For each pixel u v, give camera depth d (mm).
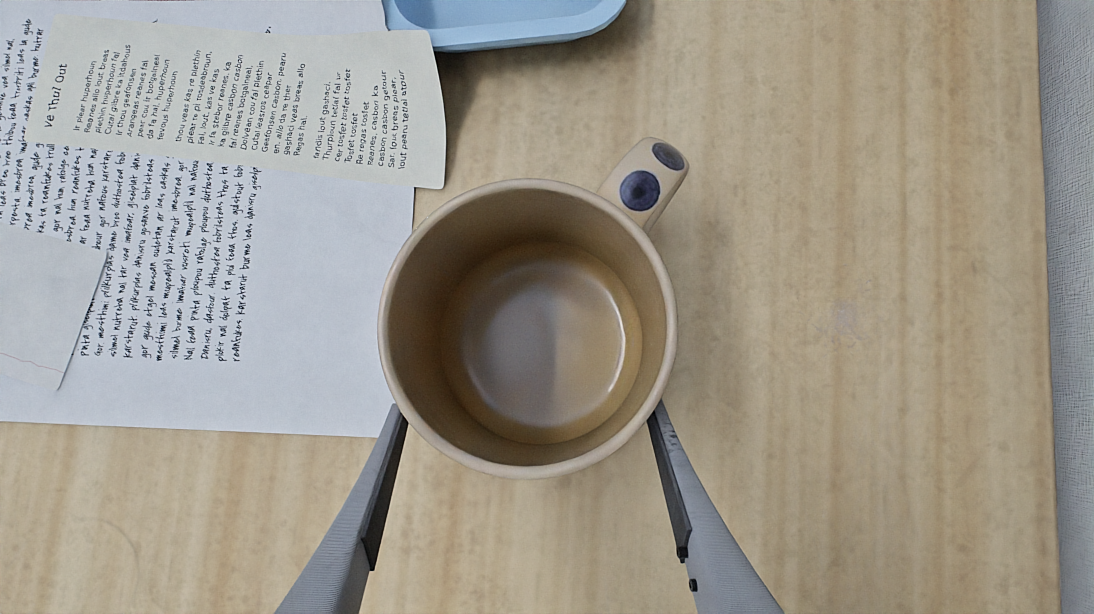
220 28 269
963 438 232
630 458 237
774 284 243
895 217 244
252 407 247
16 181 265
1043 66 264
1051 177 256
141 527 244
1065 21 253
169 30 269
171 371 250
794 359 239
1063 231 248
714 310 243
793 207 247
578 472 238
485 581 234
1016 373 234
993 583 225
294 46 264
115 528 244
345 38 255
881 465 232
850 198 246
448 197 255
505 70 261
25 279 258
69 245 259
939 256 241
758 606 111
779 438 235
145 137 263
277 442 245
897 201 245
